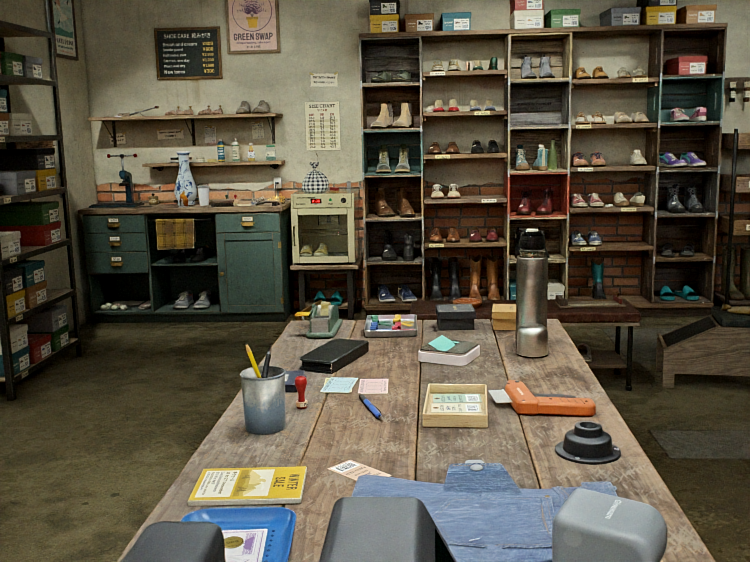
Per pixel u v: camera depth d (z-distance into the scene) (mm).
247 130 6405
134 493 3315
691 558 939
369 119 6293
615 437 1304
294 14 6227
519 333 1766
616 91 6181
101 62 6382
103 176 6540
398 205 6290
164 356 5328
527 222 6357
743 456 3545
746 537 2858
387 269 6491
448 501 1035
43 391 4658
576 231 6203
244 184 6480
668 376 4467
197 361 5195
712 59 5970
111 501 3247
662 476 3364
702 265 6238
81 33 6315
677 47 6061
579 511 637
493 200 6028
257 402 1337
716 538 2856
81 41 6314
